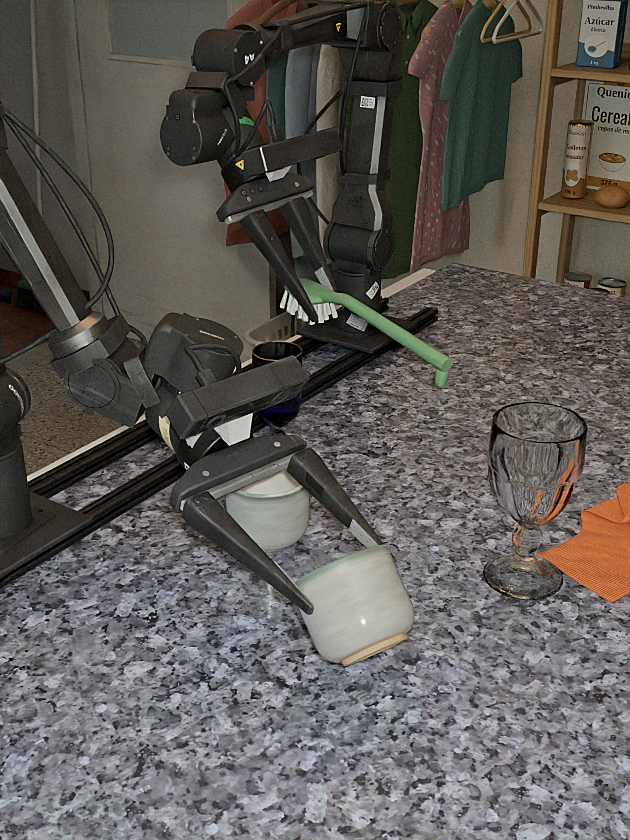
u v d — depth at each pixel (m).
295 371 0.871
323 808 0.730
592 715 0.815
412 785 0.750
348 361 1.398
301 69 2.585
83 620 0.922
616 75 2.379
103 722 0.807
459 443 1.228
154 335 0.875
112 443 1.190
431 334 1.542
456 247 2.844
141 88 3.373
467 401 1.333
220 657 0.877
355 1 1.236
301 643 0.894
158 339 0.876
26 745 0.785
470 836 0.709
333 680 0.851
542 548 1.027
